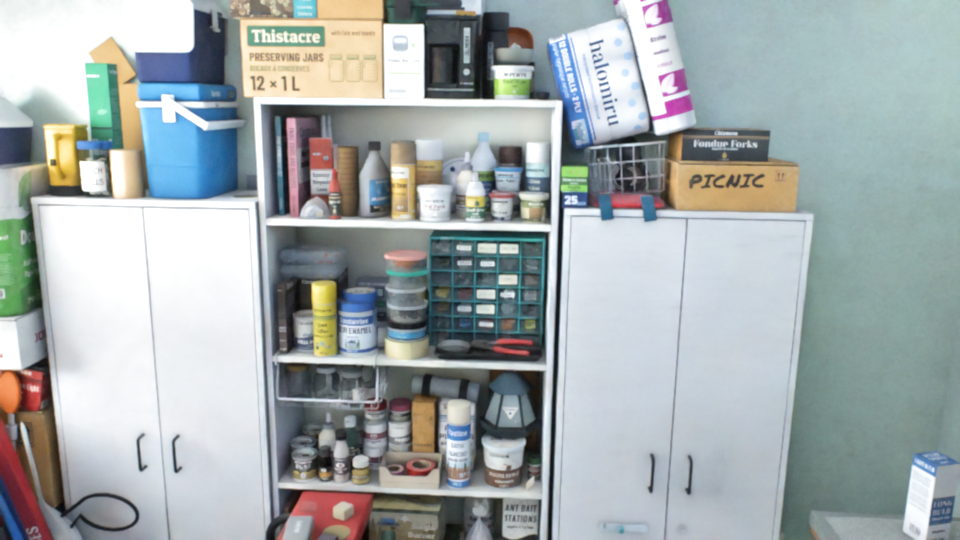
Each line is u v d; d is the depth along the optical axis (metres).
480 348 2.181
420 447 2.258
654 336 2.016
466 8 1.993
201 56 2.026
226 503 2.204
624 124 1.965
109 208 2.041
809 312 2.287
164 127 2.014
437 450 2.331
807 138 2.182
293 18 1.928
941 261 2.230
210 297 2.075
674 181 1.969
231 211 2.021
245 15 1.938
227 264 2.052
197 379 2.129
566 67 1.949
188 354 2.115
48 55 2.276
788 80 2.153
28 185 2.067
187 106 1.998
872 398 2.330
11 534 2.106
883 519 1.684
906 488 2.384
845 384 2.327
